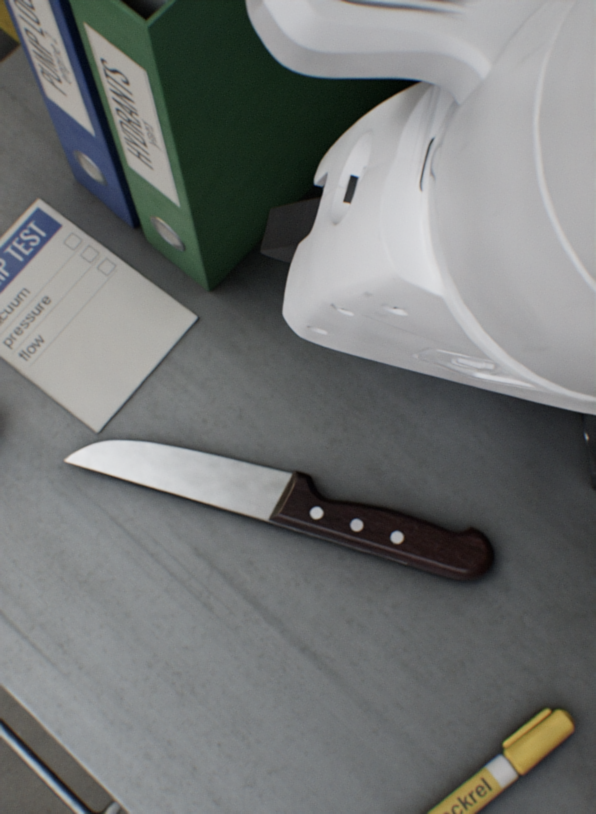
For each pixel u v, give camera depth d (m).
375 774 0.807
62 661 0.835
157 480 0.859
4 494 0.870
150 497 0.866
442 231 0.242
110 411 0.883
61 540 0.859
